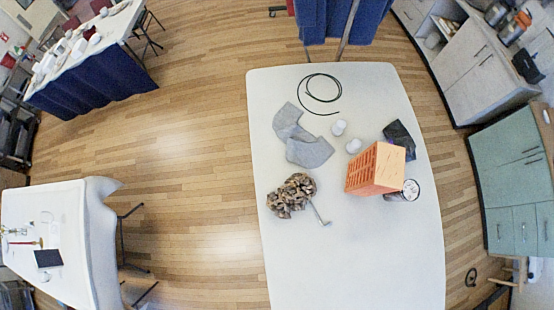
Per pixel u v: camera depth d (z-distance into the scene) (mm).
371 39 849
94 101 1510
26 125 1572
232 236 1333
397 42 1834
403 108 766
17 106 1229
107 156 1532
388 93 788
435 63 1510
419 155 705
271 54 1772
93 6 1302
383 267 593
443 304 516
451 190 1358
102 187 806
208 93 1666
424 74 1704
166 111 1634
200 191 1428
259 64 1739
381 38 1845
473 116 1197
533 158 669
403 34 1883
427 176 679
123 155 1529
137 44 1960
